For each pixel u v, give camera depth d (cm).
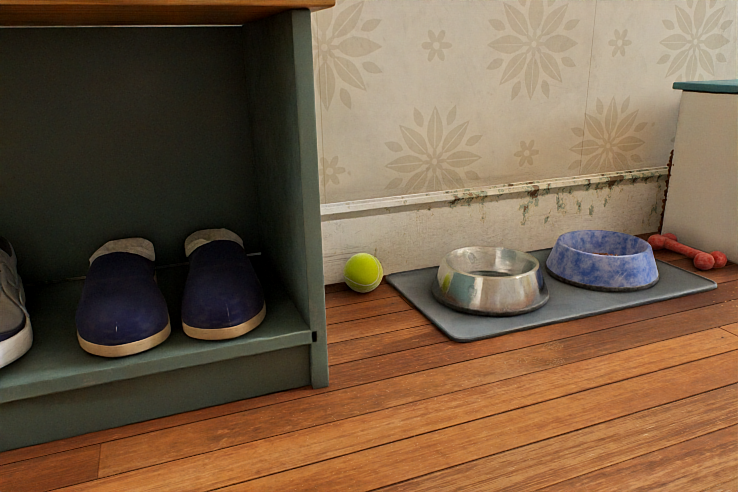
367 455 57.1
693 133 109.5
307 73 57.1
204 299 62.9
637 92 113.7
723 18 116.0
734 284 96.2
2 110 73.9
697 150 109.2
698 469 54.2
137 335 59.9
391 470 55.0
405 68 94.9
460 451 57.4
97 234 82.5
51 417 59.3
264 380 67.0
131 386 61.4
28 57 73.2
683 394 66.0
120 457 57.5
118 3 47.9
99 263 67.4
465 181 105.5
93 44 75.3
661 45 112.4
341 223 97.3
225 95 83.2
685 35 113.8
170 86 80.2
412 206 101.1
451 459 56.3
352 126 94.6
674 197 115.5
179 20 68.9
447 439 59.3
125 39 76.5
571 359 74.0
